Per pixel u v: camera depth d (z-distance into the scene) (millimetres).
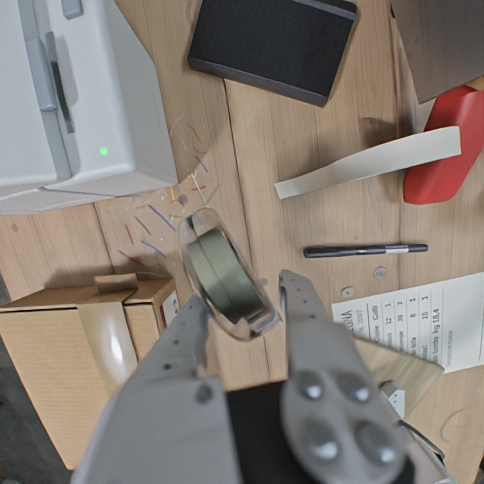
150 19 174
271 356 249
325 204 206
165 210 213
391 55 173
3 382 1389
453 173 159
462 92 125
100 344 182
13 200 134
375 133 189
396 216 206
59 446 224
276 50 164
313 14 156
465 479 295
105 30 104
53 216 219
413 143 111
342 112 186
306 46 162
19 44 93
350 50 174
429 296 224
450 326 231
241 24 160
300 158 197
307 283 97
